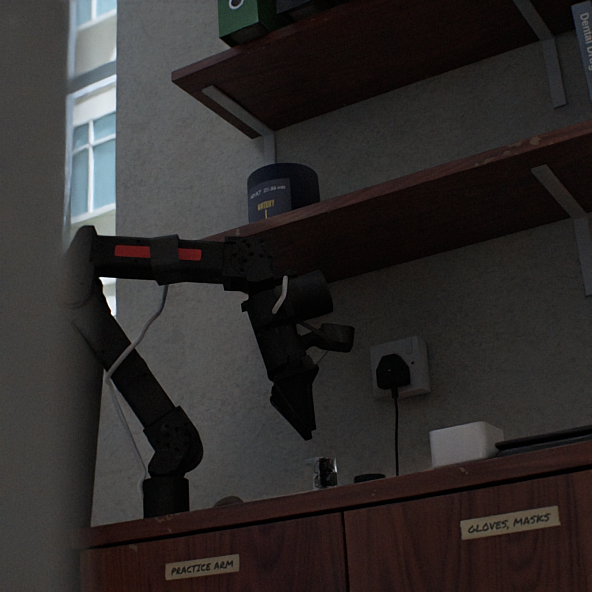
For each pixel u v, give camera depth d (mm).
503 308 1673
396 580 1160
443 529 1149
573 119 1699
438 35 1735
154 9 2260
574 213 1624
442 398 1683
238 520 1279
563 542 1080
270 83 1840
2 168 84
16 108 87
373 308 1791
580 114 1696
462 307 1709
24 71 89
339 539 1208
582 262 1620
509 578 1097
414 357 1688
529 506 1108
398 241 1696
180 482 1409
